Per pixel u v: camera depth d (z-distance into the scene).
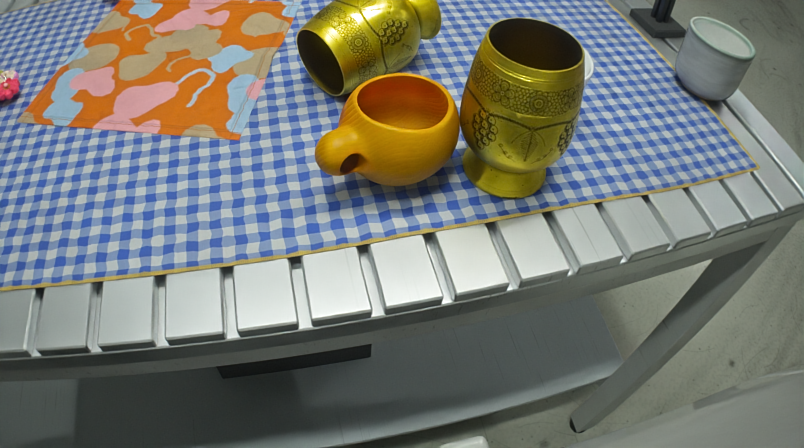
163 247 0.384
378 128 0.373
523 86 0.337
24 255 0.374
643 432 0.196
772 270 1.227
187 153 0.455
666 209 0.410
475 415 0.797
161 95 0.512
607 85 0.530
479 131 0.378
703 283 0.586
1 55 0.587
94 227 0.396
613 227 0.404
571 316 0.920
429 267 0.375
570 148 0.460
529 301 0.417
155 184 0.429
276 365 0.833
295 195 0.421
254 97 0.507
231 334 0.350
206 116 0.488
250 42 0.577
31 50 0.590
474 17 0.621
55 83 0.534
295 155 0.453
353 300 0.356
